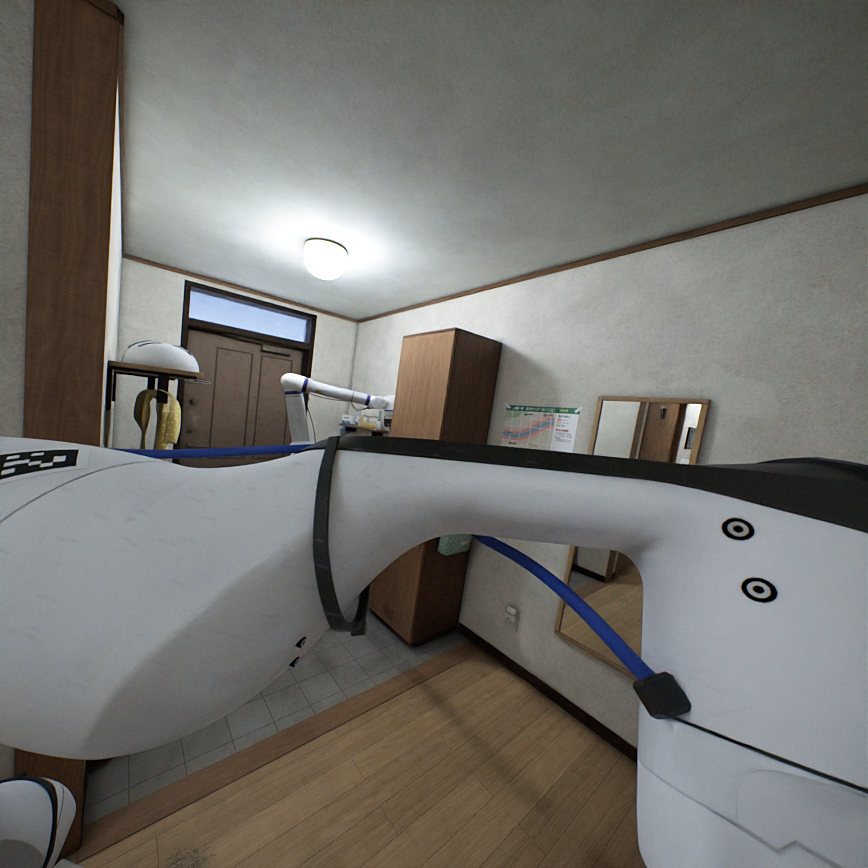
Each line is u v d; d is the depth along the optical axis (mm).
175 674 96
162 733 104
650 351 1560
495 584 2141
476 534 169
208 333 2867
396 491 129
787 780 85
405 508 129
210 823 1155
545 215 1457
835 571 103
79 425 903
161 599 99
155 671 94
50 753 98
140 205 1726
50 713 91
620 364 1652
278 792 1267
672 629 125
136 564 102
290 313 3163
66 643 92
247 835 1134
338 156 1241
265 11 800
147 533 108
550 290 1942
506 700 1799
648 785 113
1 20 733
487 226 1586
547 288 1957
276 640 112
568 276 1866
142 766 1305
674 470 134
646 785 115
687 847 95
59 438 884
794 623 101
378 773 1370
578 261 1814
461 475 135
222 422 3036
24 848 280
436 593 2168
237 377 3051
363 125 1093
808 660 96
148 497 118
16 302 808
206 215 1755
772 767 90
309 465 134
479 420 2154
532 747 1551
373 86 958
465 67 879
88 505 113
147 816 1153
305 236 1866
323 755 1418
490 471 136
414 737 1539
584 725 1697
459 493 133
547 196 1336
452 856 1136
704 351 1414
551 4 730
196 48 904
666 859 99
